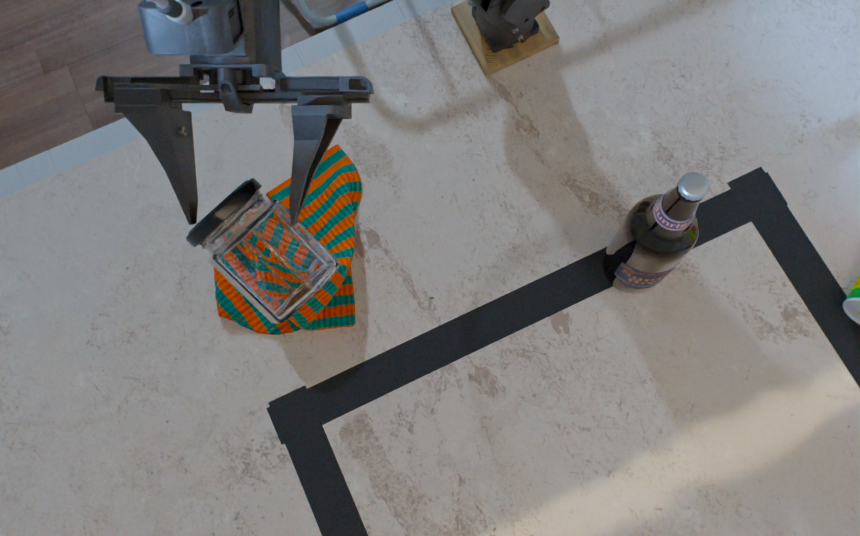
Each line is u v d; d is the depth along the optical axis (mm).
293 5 1888
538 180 868
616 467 793
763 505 781
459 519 787
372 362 827
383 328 835
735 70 889
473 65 903
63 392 832
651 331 824
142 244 867
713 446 795
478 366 822
